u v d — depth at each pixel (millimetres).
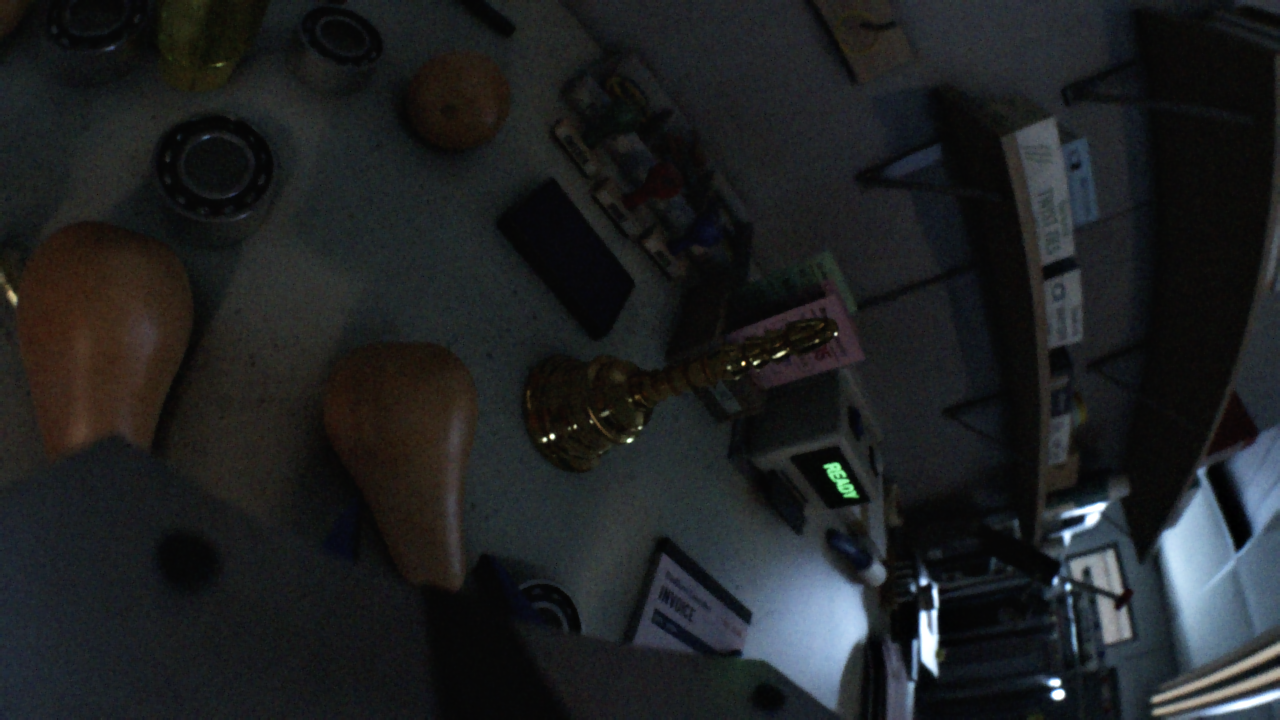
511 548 229
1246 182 202
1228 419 440
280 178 178
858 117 509
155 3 91
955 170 512
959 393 780
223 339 143
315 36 183
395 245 228
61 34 64
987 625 1866
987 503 1013
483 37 340
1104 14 291
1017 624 688
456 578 172
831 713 66
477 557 211
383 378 146
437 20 298
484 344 260
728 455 448
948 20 386
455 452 165
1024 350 518
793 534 520
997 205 413
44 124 73
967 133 407
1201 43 185
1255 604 749
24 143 66
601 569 274
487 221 289
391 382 147
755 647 381
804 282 421
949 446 892
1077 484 714
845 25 419
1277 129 131
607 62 430
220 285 146
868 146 532
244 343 151
